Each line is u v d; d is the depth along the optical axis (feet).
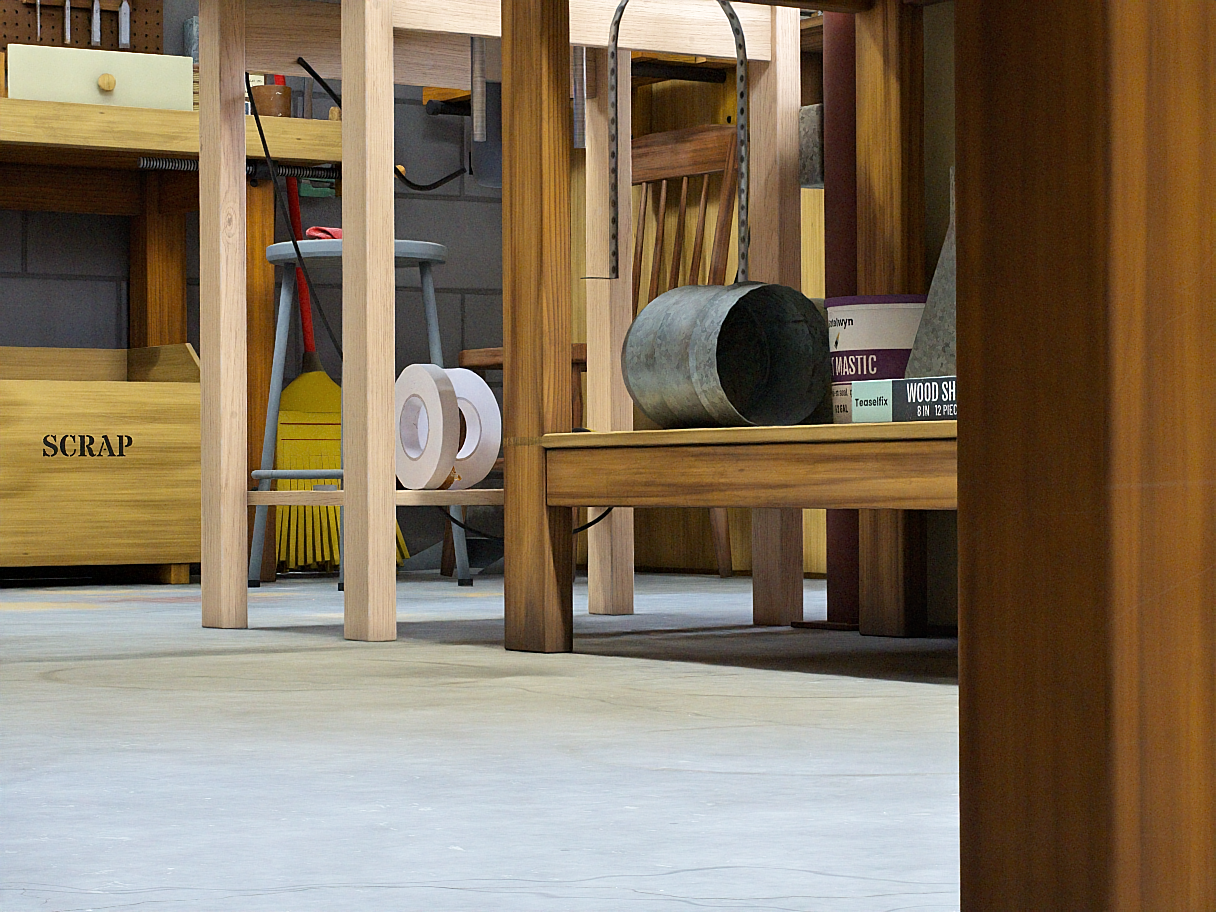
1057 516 1.564
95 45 19.509
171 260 19.567
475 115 12.229
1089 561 1.543
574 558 17.953
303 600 15.539
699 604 14.737
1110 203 1.540
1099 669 1.538
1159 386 1.556
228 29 12.523
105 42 19.654
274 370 17.559
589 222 13.709
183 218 19.617
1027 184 1.584
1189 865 1.565
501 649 10.826
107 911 4.210
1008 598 1.597
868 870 4.607
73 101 17.983
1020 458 1.589
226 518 12.496
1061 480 1.561
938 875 4.544
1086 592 1.545
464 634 11.923
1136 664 1.545
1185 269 1.567
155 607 14.752
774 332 10.292
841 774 6.123
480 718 7.641
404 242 17.141
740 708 7.929
